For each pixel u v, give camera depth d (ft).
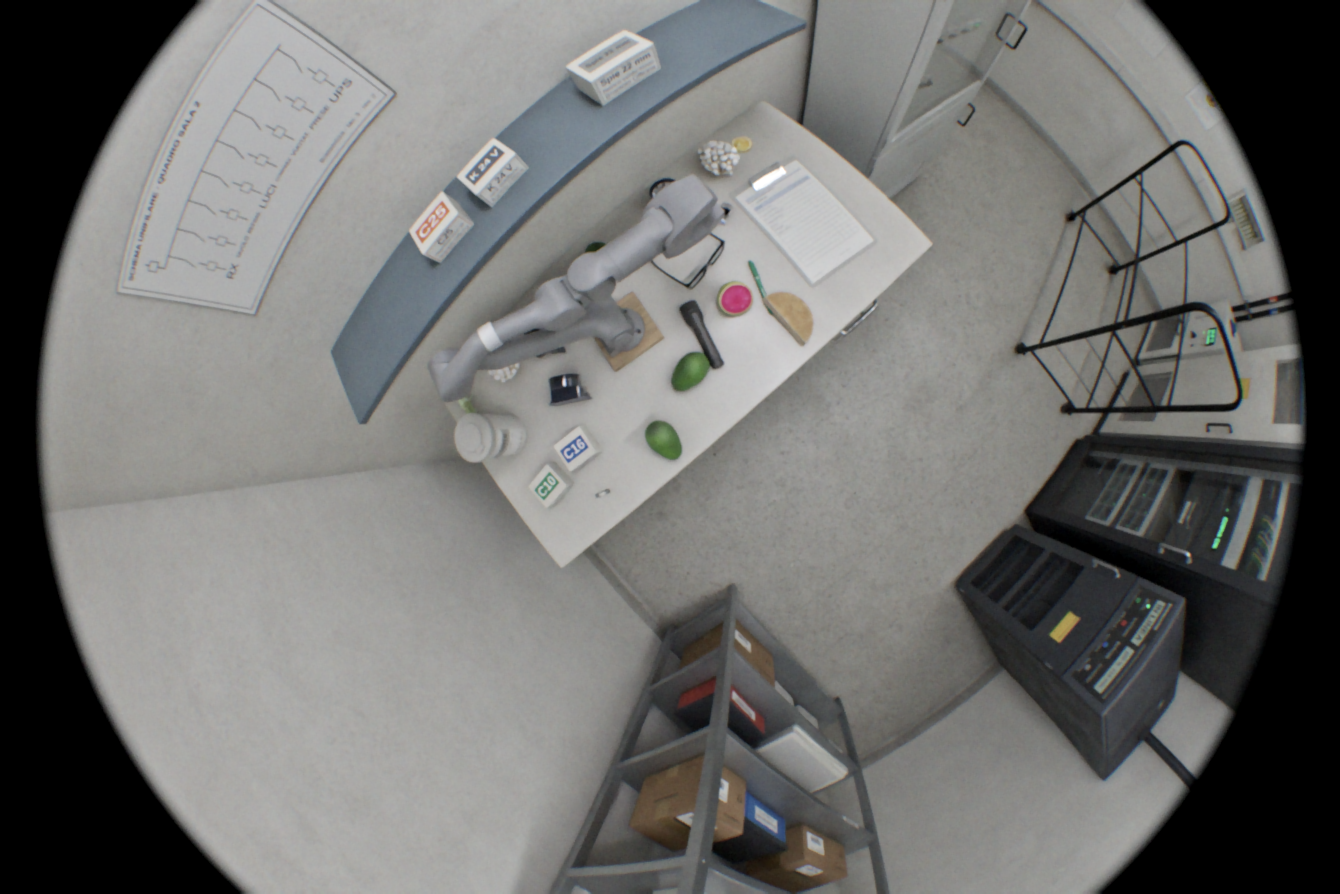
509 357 2.124
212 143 0.400
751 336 2.843
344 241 1.450
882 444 5.318
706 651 4.798
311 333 1.677
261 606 1.446
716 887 1.224
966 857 1.692
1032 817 1.470
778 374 2.812
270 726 0.918
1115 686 1.234
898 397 5.258
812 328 2.675
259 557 1.652
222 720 0.606
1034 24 1.869
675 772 2.560
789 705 3.838
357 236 1.500
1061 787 1.496
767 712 3.869
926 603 5.158
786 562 5.607
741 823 2.015
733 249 2.852
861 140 2.840
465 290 2.586
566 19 1.194
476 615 3.307
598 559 6.042
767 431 5.640
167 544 0.871
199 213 0.554
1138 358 3.821
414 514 3.529
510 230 1.651
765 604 5.670
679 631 5.461
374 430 2.942
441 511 3.927
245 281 1.030
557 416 3.136
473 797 1.729
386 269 1.796
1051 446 4.658
